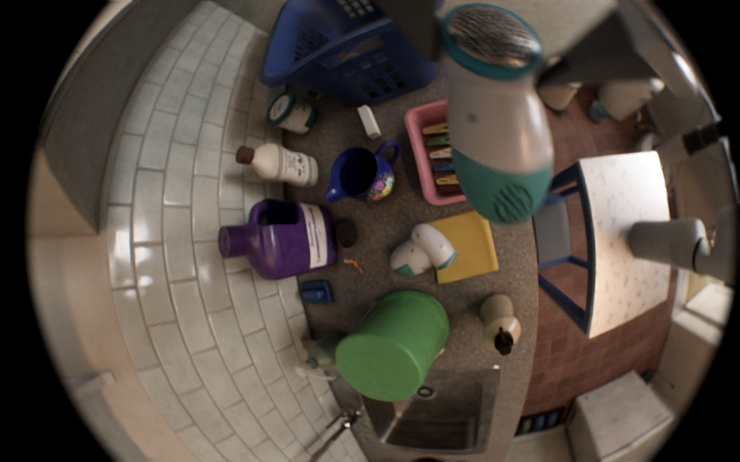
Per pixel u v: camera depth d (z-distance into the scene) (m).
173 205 0.270
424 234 0.377
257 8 0.337
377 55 0.479
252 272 0.449
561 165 0.973
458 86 0.083
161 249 0.232
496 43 0.052
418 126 0.423
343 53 0.525
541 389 0.947
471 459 0.354
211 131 0.358
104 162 0.093
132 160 0.163
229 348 0.319
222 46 0.321
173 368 0.174
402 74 0.359
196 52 0.243
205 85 0.311
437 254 0.369
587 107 0.798
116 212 0.136
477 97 0.076
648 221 0.162
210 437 0.148
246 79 0.449
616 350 0.654
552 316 0.997
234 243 0.284
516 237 0.372
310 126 0.546
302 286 0.584
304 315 0.573
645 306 0.170
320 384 0.527
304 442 0.351
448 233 0.423
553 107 0.914
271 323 0.456
